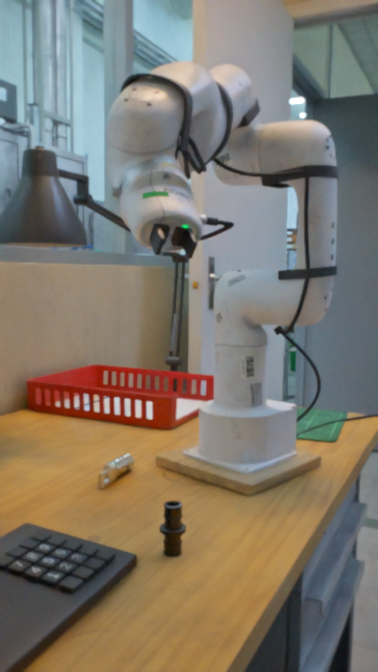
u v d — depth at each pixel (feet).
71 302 4.606
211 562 1.971
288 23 7.493
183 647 1.522
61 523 2.261
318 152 2.476
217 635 1.574
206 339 5.527
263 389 2.848
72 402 3.898
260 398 2.834
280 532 2.206
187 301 6.487
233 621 1.639
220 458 2.788
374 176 10.880
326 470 2.911
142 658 1.477
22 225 2.869
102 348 5.035
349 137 10.989
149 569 1.919
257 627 1.648
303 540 2.143
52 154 3.014
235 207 6.057
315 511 2.406
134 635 1.570
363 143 10.900
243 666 1.555
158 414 3.620
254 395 2.811
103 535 2.163
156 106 1.912
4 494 2.546
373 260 11.032
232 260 6.065
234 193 6.005
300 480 2.765
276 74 7.133
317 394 3.007
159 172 1.905
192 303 5.415
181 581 1.847
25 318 4.141
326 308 2.645
